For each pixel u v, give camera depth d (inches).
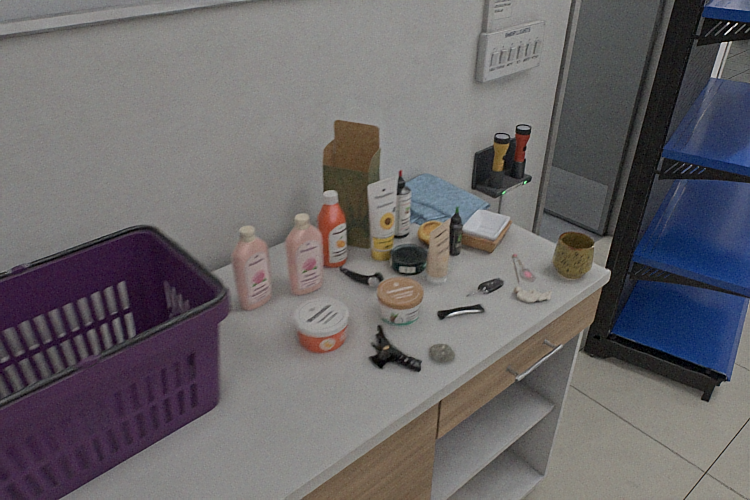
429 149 68.21
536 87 77.05
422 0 58.16
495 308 49.56
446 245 50.92
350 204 55.08
